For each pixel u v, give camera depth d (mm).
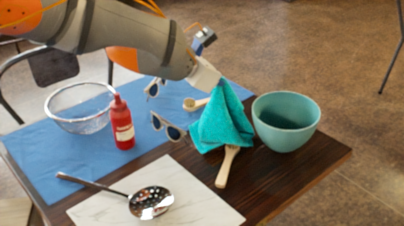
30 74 3068
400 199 1976
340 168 2160
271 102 1201
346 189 2038
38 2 666
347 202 1971
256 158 1137
